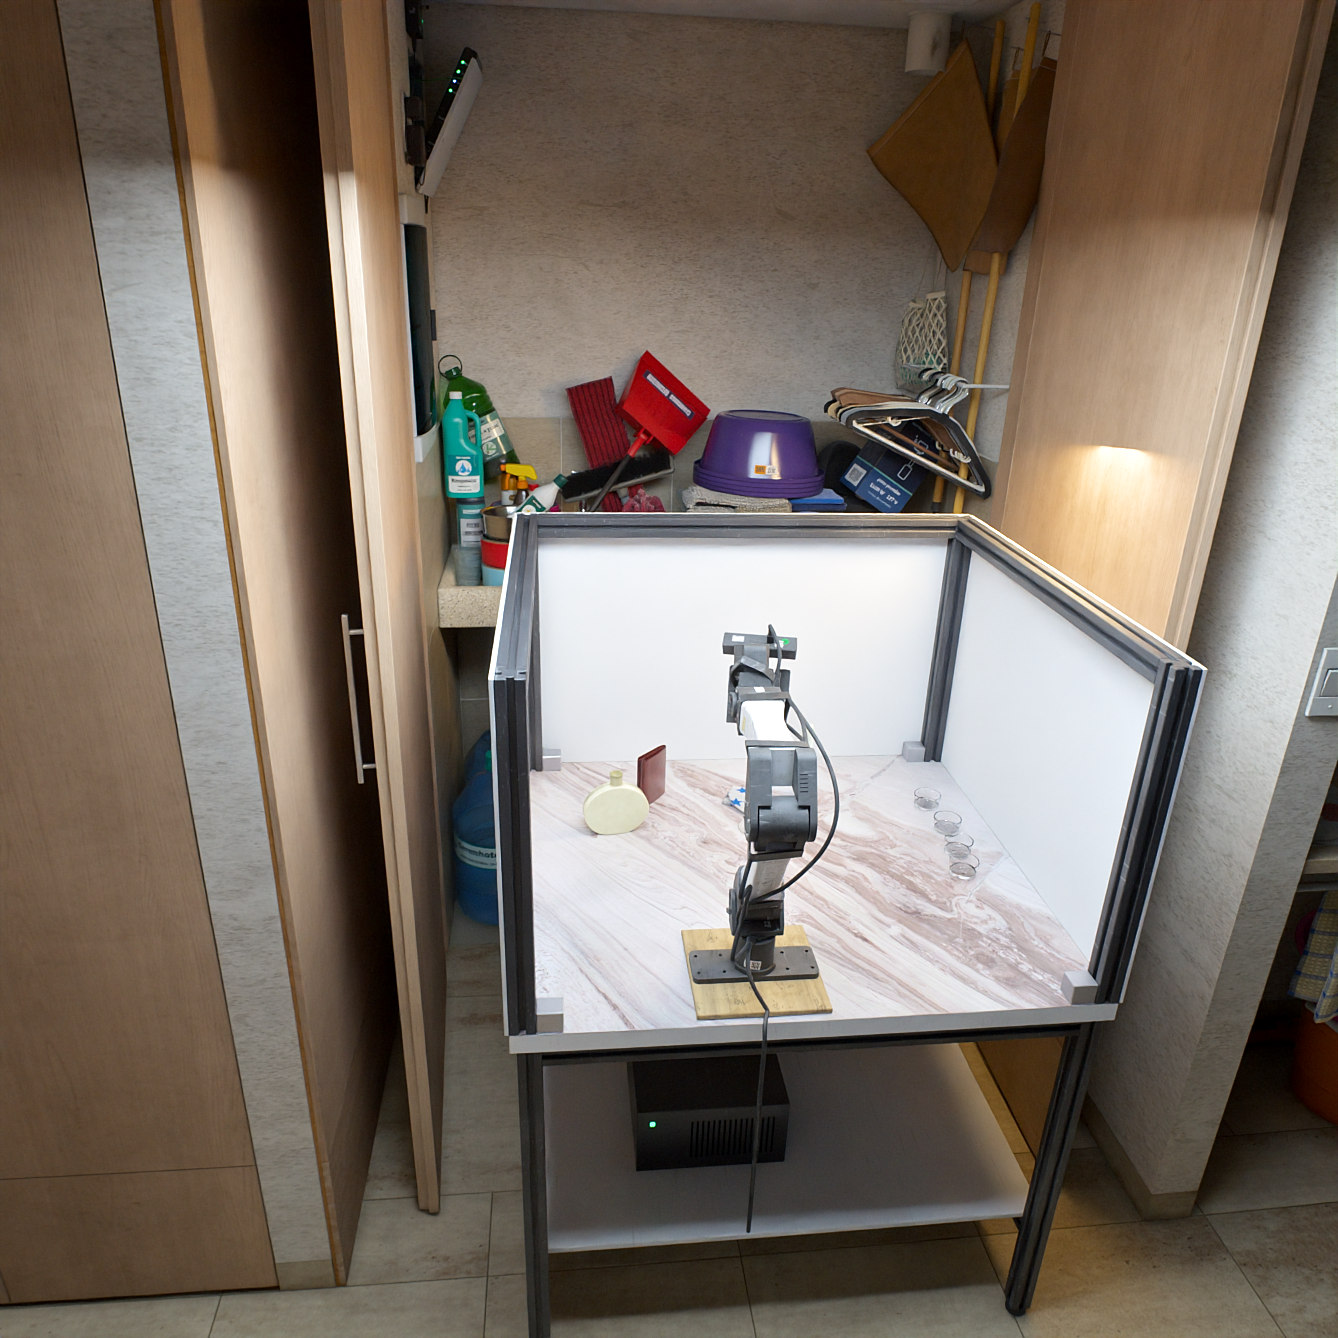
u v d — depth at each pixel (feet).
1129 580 5.872
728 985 5.104
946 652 7.190
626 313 9.335
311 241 5.644
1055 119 6.872
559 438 9.675
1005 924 5.691
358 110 4.477
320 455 5.813
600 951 5.373
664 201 9.002
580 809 6.723
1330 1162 7.163
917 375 9.161
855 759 7.504
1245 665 5.644
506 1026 4.751
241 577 4.376
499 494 9.819
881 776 7.271
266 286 4.742
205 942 5.068
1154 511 5.609
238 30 4.330
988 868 6.211
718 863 6.179
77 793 4.683
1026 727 6.108
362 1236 6.430
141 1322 5.853
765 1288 6.188
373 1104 7.104
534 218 8.940
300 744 5.271
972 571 6.882
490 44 8.389
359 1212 6.539
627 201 8.969
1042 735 5.904
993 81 7.889
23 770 4.610
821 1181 6.038
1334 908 6.122
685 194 8.999
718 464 8.842
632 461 9.324
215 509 4.253
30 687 4.463
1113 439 6.029
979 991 5.162
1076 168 6.422
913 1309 6.085
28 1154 5.468
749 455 8.689
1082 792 5.453
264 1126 5.562
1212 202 5.054
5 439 4.056
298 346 5.334
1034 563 5.871
